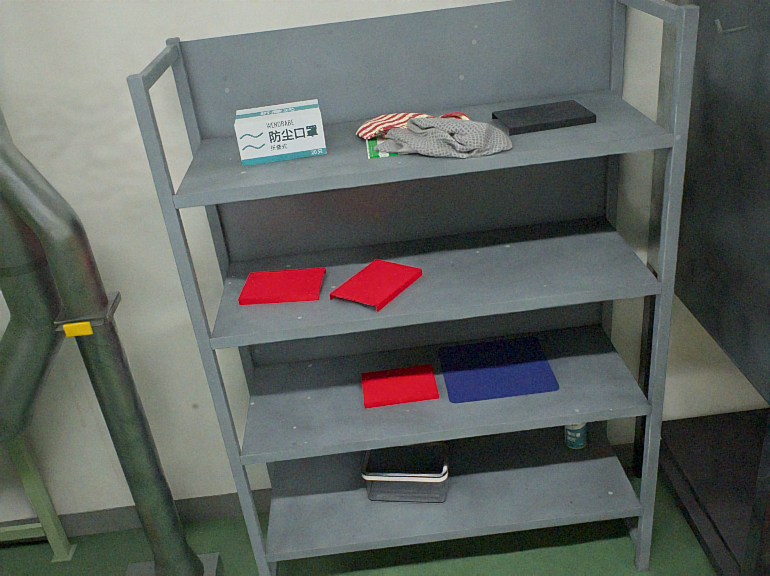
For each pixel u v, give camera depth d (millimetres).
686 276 1888
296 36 1797
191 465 2431
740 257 1597
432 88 1876
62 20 1769
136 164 1945
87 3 1755
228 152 1781
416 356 2191
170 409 2321
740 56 1494
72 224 1673
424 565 2273
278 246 2056
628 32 1861
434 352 2199
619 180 2048
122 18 1775
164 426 2350
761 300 1532
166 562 2148
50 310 1851
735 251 1616
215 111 1871
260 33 1789
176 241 1590
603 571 2183
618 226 2114
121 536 2515
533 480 2187
